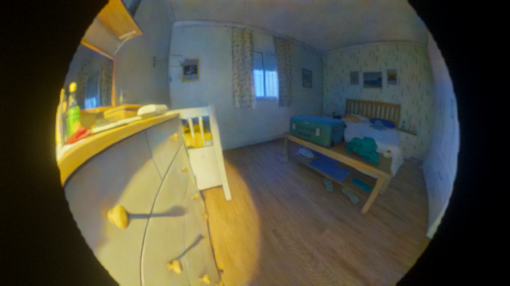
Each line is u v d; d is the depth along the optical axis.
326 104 3.043
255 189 1.099
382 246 0.239
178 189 0.374
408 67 0.701
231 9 1.089
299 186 1.090
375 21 0.615
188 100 1.621
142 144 0.195
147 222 0.127
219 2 0.885
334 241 0.468
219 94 1.834
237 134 2.182
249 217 0.773
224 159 1.766
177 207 0.304
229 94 1.913
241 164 1.605
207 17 1.171
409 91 0.874
